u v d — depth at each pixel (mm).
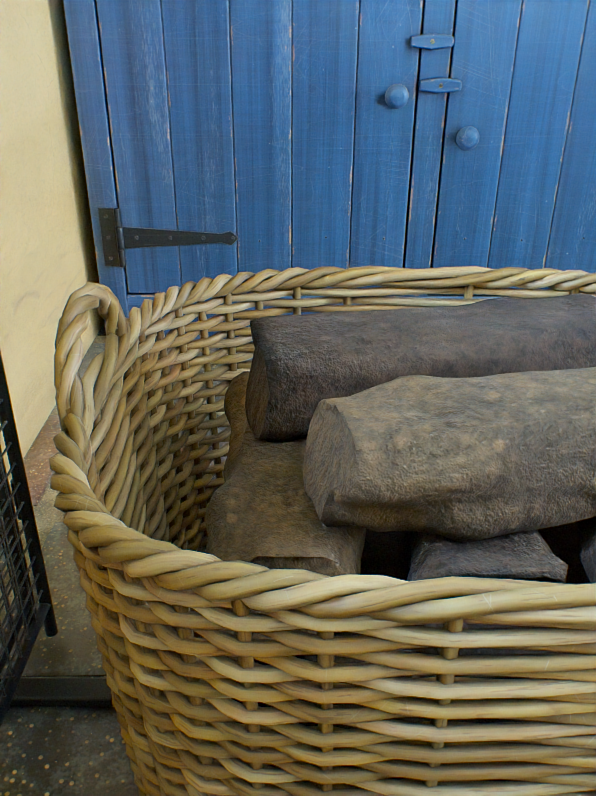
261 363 525
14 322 965
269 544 413
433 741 347
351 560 420
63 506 355
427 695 329
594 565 440
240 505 446
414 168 1187
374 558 504
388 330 507
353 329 509
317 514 437
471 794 371
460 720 428
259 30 1094
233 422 560
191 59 1113
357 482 380
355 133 1163
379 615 308
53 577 795
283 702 349
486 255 1255
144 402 578
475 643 311
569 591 300
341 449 404
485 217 1224
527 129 1158
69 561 818
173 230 1235
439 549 410
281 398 487
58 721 638
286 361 472
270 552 407
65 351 423
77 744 618
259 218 1227
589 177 1192
